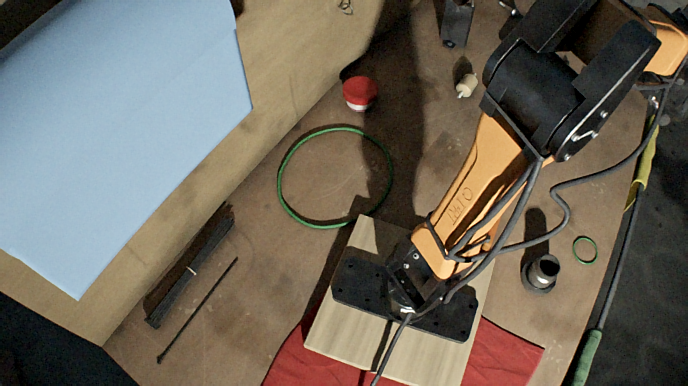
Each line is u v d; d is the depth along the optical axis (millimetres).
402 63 898
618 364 1398
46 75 217
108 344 591
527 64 306
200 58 301
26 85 210
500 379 575
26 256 235
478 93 857
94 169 262
